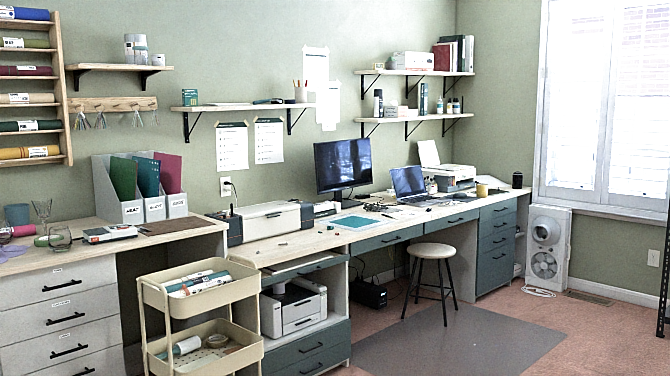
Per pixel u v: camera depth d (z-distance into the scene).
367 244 2.950
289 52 3.394
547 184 4.139
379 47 3.954
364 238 2.926
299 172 3.567
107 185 2.518
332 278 2.969
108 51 2.634
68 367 2.088
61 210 2.571
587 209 3.902
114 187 2.644
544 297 3.945
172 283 2.219
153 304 2.077
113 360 2.210
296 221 2.941
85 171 2.626
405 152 4.304
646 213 3.627
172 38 2.852
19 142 2.414
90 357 2.143
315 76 3.564
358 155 3.666
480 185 3.813
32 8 2.315
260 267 2.460
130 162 2.514
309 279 3.116
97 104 2.611
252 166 3.303
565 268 4.032
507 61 4.271
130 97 2.718
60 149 2.529
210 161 3.098
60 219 2.572
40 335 2.003
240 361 2.184
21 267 1.912
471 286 3.843
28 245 2.161
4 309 1.909
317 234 2.900
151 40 2.776
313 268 2.691
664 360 2.999
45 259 1.972
